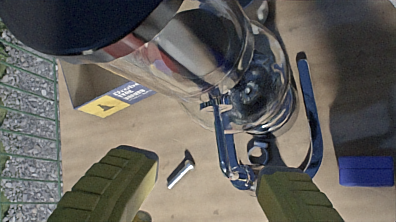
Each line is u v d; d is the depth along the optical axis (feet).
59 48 0.703
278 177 0.667
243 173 1.307
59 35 0.707
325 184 1.799
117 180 0.599
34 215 5.212
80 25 0.698
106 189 0.576
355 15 1.873
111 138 2.123
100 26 0.687
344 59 1.857
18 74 5.592
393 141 1.749
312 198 0.620
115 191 0.576
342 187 1.778
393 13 1.828
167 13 0.694
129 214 0.580
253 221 1.861
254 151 1.907
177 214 1.965
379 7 1.849
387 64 1.803
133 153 0.669
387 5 1.840
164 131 2.047
